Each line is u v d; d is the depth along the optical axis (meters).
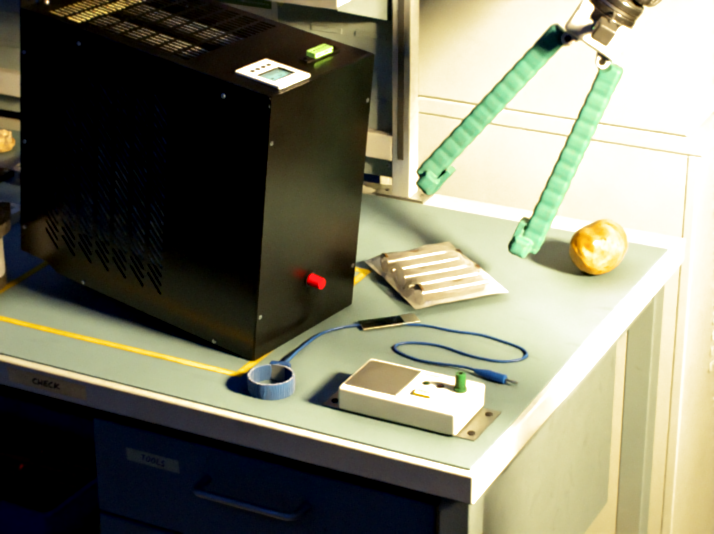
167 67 2.149
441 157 2.377
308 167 2.180
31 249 2.406
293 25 2.731
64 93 2.269
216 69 2.129
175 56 2.157
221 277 2.211
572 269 2.476
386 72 2.683
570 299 2.387
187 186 2.194
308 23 2.717
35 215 2.379
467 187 2.814
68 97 2.269
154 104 2.204
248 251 2.169
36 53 2.276
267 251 2.167
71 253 2.361
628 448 2.682
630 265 2.487
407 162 2.701
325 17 2.700
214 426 2.122
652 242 2.568
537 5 2.649
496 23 2.690
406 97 2.662
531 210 2.776
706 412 2.931
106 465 2.309
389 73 2.683
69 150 2.323
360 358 2.233
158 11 2.292
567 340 2.274
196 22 2.268
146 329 2.314
